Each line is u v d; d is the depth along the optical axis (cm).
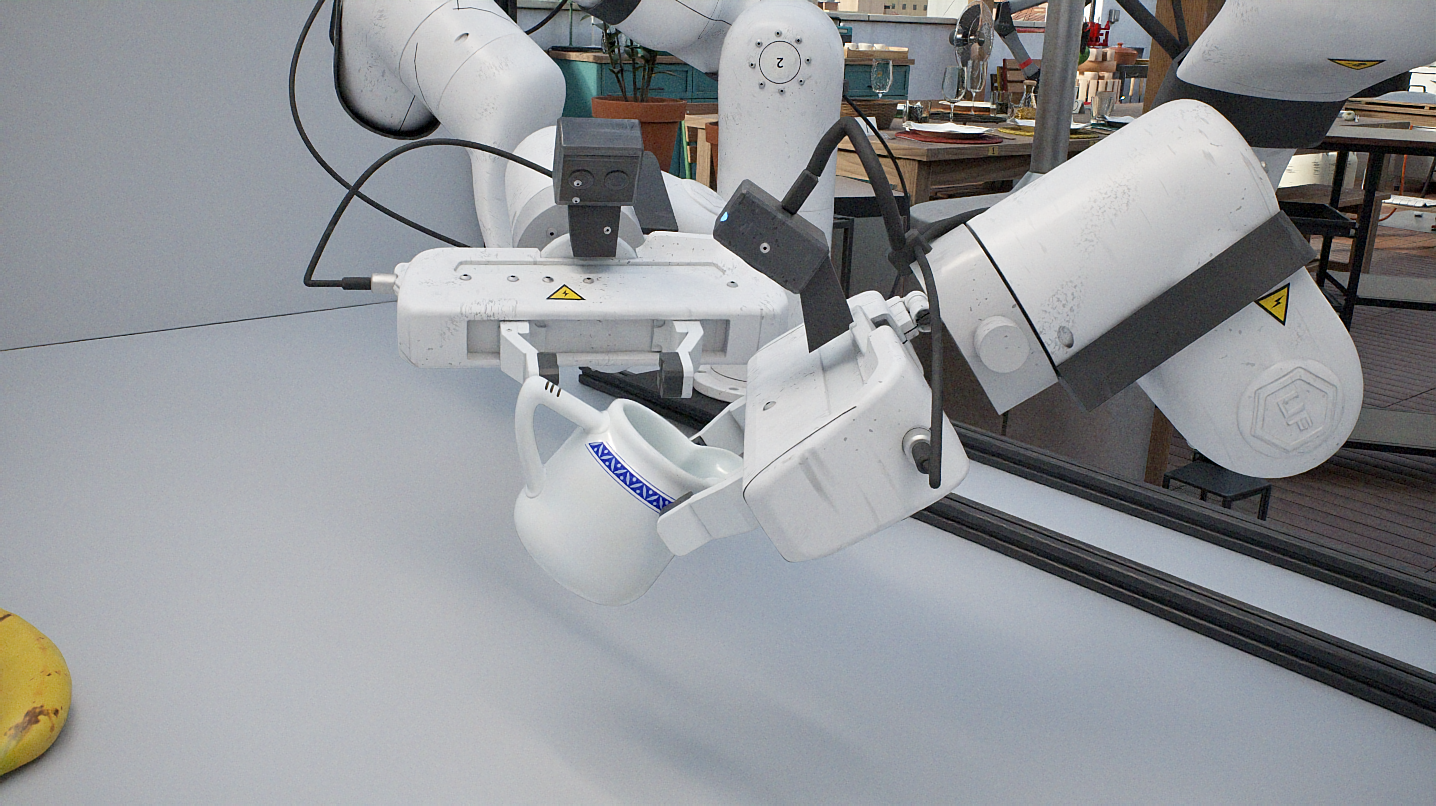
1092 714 64.0
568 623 71.2
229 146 128.0
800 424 47.7
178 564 76.4
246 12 125.9
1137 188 48.1
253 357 120.0
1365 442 317.7
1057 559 79.9
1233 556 84.0
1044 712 64.0
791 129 97.5
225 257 130.5
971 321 49.1
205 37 124.0
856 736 61.2
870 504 44.7
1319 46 46.1
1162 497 88.2
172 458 93.5
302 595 73.1
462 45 83.8
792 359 57.3
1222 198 47.4
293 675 64.5
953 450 45.6
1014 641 71.2
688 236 70.6
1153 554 83.8
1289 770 59.9
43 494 85.9
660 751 59.3
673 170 594.5
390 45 85.8
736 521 49.6
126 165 122.0
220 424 101.2
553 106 86.8
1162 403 53.5
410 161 141.5
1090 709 64.5
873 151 50.0
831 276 51.1
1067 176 49.9
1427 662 70.8
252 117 128.8
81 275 121.8
